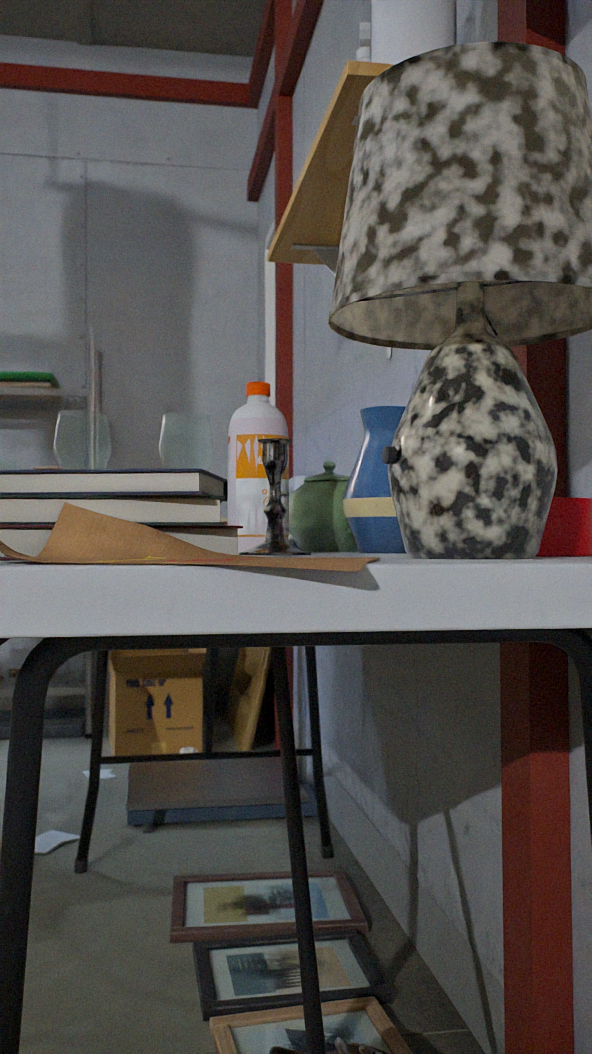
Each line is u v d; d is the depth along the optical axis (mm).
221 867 2147
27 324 3995
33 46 4028
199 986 1537
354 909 1851
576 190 752
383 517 1226
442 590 619
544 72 756
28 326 3996
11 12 3843
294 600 603
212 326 4122
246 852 2250
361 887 2022
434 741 1609
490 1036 1355
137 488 790
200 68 4142
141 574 587
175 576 591
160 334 4085
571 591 634
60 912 1893
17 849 694
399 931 1796
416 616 616
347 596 608
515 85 746
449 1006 1510
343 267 811
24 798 696
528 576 629
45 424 3997
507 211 727
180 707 3233
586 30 1066
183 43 4068
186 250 4112
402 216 753
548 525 930
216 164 4143
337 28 2450
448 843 1536
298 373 3057
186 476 787
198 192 4127
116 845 2306
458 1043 1400
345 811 2327
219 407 4119
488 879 1358
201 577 593
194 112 4133
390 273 751
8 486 800
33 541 779
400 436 821
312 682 2170
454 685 1505
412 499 803
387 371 1930
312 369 2803
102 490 793
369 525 1238
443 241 731
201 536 822
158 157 4103
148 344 4075
